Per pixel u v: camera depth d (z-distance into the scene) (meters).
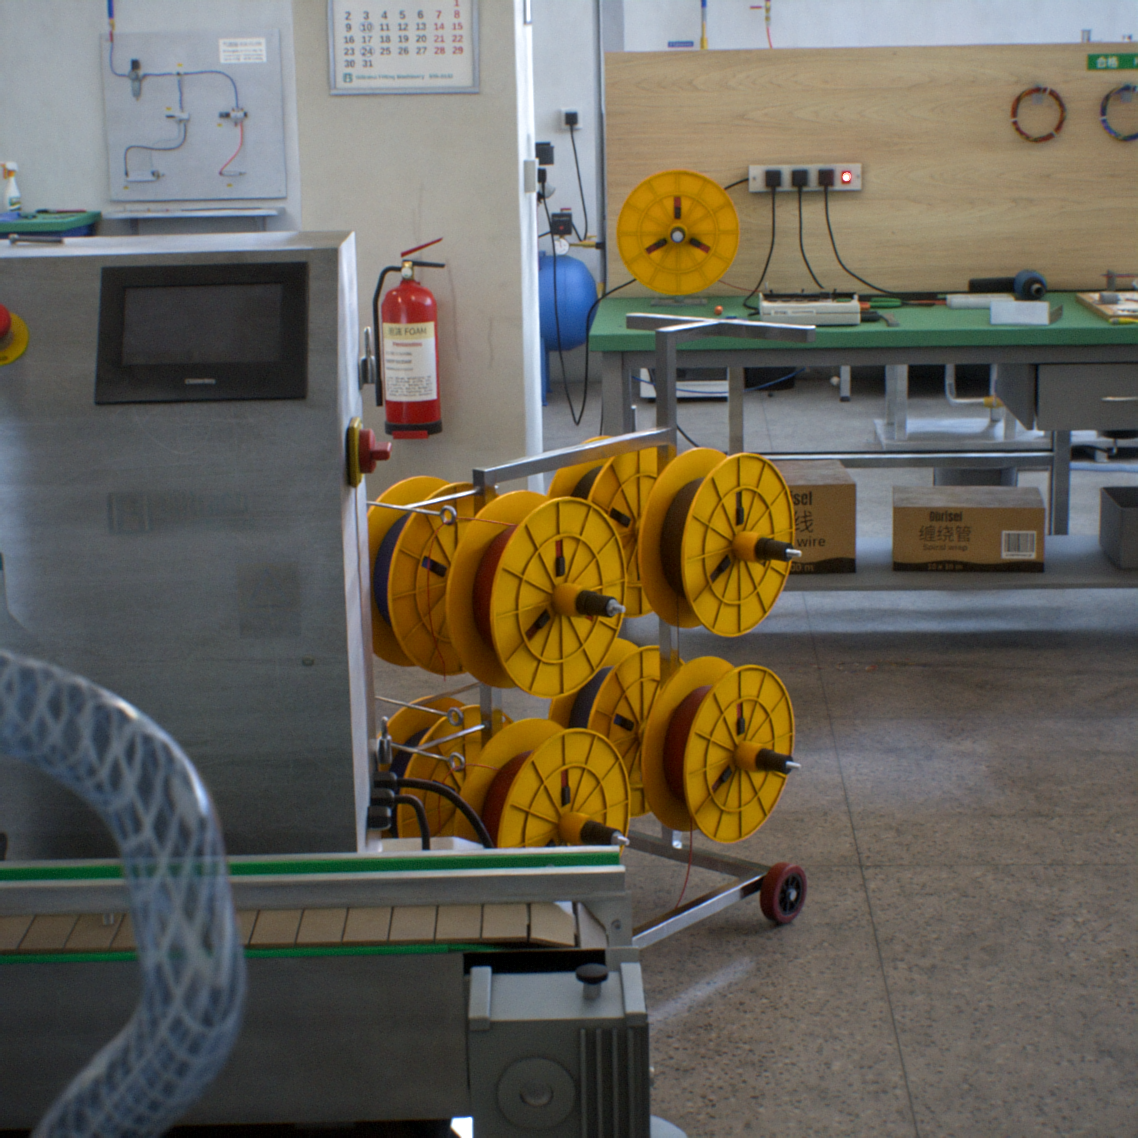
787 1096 3.068
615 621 3.388
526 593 3.222
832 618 5.649
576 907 1.910
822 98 5.550
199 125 9.608
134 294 2.163
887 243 5.623
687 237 5.387
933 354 4.985
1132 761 4.466
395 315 5.703
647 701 3.818
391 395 5.763
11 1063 1.824
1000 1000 3.360
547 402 9.230
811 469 5.487
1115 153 5.541
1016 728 4.702
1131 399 4.946
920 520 5.318
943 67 5.516
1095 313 5.151
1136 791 4.286
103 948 1.809
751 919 3.701
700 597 3.545
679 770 3.645
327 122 5.763
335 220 5.820
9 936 1.834
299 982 1.812
